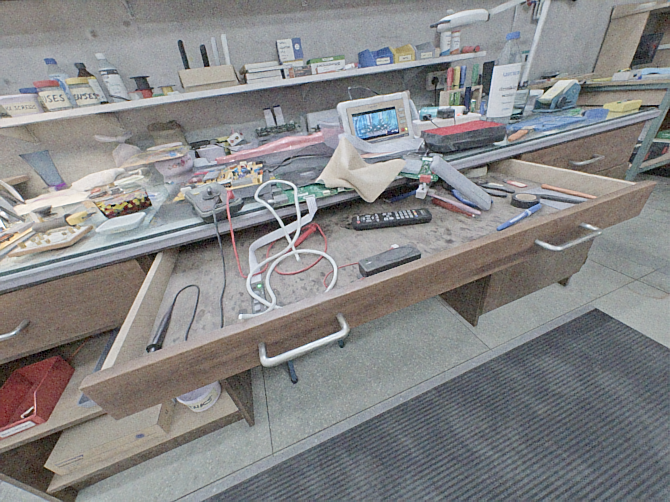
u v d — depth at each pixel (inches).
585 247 44.44
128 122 44.68
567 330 42.61
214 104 47.68
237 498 30.02
